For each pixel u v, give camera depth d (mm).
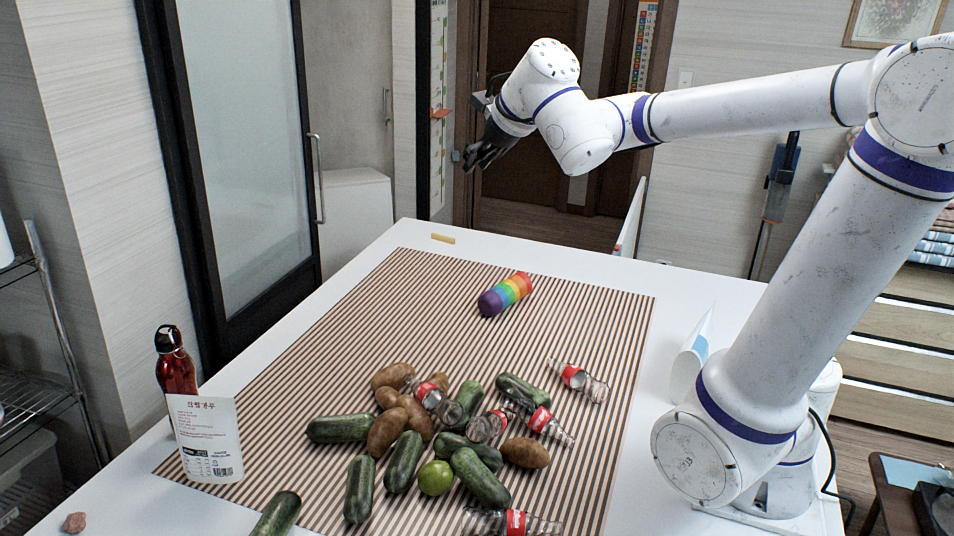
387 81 2847
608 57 4026
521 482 1259
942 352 2408
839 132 2673
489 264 2063
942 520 1733
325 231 2704
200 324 1686
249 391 1476
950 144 654
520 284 1825
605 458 1323
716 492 996
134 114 1397
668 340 1715
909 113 675
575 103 1126
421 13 2595
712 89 1047
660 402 1488
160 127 1456
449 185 3352
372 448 1286
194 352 1720
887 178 721
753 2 2585
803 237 831
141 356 1544
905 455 2527
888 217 737
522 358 1620
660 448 1066
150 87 1425
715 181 2923
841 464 2473
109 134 1347
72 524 1124
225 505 1191
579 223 4414
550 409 1452
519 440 1283
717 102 1028
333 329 1709
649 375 1577
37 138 1241
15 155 1282
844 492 2349
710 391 971
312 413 1416
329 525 1156
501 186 4715
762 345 898
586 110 1127
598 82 4119
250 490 1221
